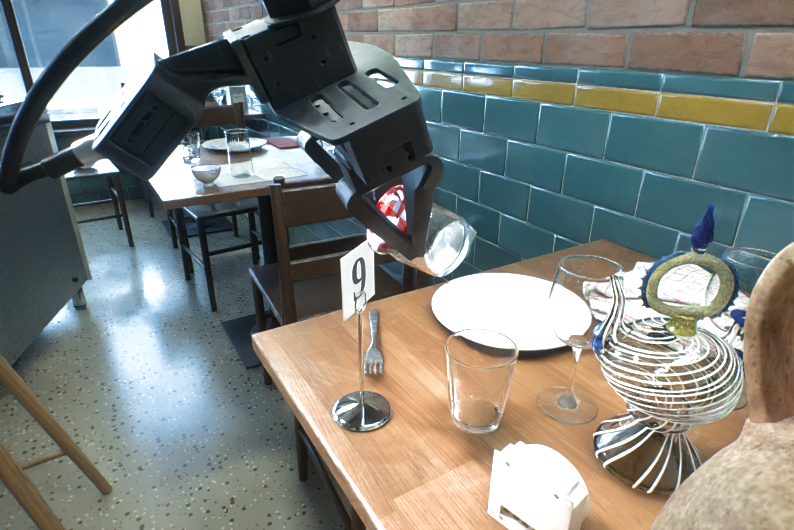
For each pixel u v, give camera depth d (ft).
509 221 4.615
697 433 1.892
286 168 5.685
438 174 0.856
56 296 6.818
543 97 3.986
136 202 12.784
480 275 2.991
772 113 2.710
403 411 1.988
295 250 4.195
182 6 12.084
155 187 4.924
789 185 2.705
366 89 0.762
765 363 0.873
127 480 4.765
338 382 2.152
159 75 0.705
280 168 5.685
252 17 9.333
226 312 7.703
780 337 0.879
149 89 0.697
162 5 12.101
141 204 12.635
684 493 0.914
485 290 2.881
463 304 2.727
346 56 0.810
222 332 7.178
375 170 0.710
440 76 5.027
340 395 2.074
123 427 5.412
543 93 3.978
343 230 7.832
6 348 5.664
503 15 4.171
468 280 2.935
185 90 0.733
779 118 2.680
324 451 1.823
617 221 3.652
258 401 5.821
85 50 0.571
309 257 4.278
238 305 7.909
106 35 0.571
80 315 7.576
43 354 6.638
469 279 2.945
